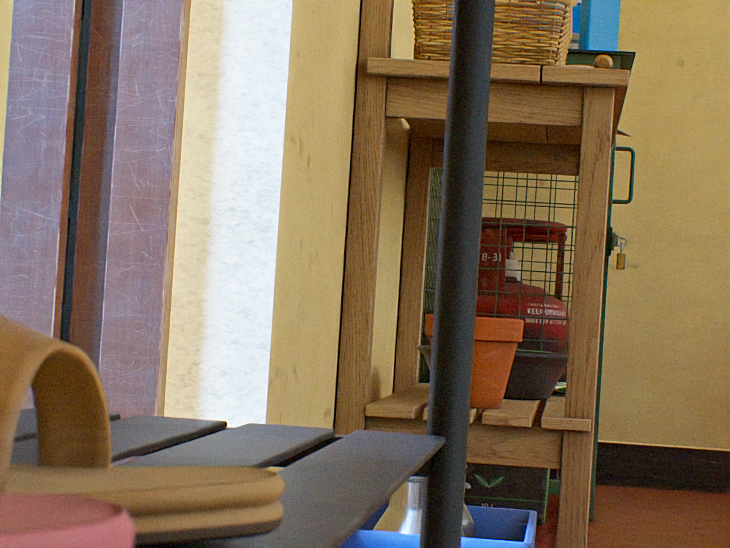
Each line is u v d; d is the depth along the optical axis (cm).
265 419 219.2
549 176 515.1
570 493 279.6
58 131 214.5
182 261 220.6
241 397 219.4
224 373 219.7
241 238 219.9
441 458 94.5
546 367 330.4
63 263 216.7
